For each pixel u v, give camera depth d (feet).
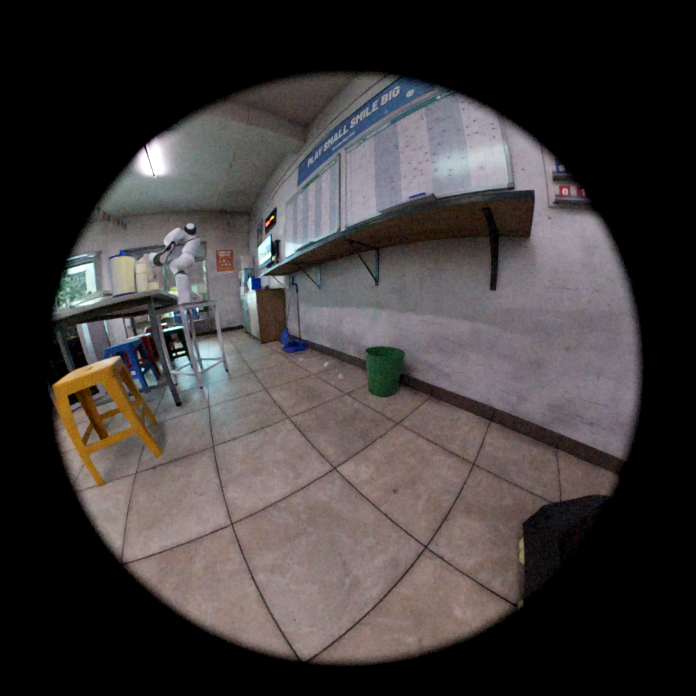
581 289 1.150
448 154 1.675
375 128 2.235
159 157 2.688
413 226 2.188
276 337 8.385
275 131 3.200
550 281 1.468
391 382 3.417
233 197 7.875
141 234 6.140
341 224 4.179
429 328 3.262
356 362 5.158
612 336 0.926
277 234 7.319
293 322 7.864
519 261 1.723
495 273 2.048
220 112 1.870
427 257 2.849
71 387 0.773
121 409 1.320
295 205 5.500
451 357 3.052
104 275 5.276
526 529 0.779
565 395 1.579
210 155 3.893
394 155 2.333
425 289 3.094
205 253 9.961
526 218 1.118
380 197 3.012
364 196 3.286
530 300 1.775
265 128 2.963
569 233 1.025
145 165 2.642
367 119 2.235
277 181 6.256
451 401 3.199
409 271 3.227
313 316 6.414
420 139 1.818
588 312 1.147
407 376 3.917
